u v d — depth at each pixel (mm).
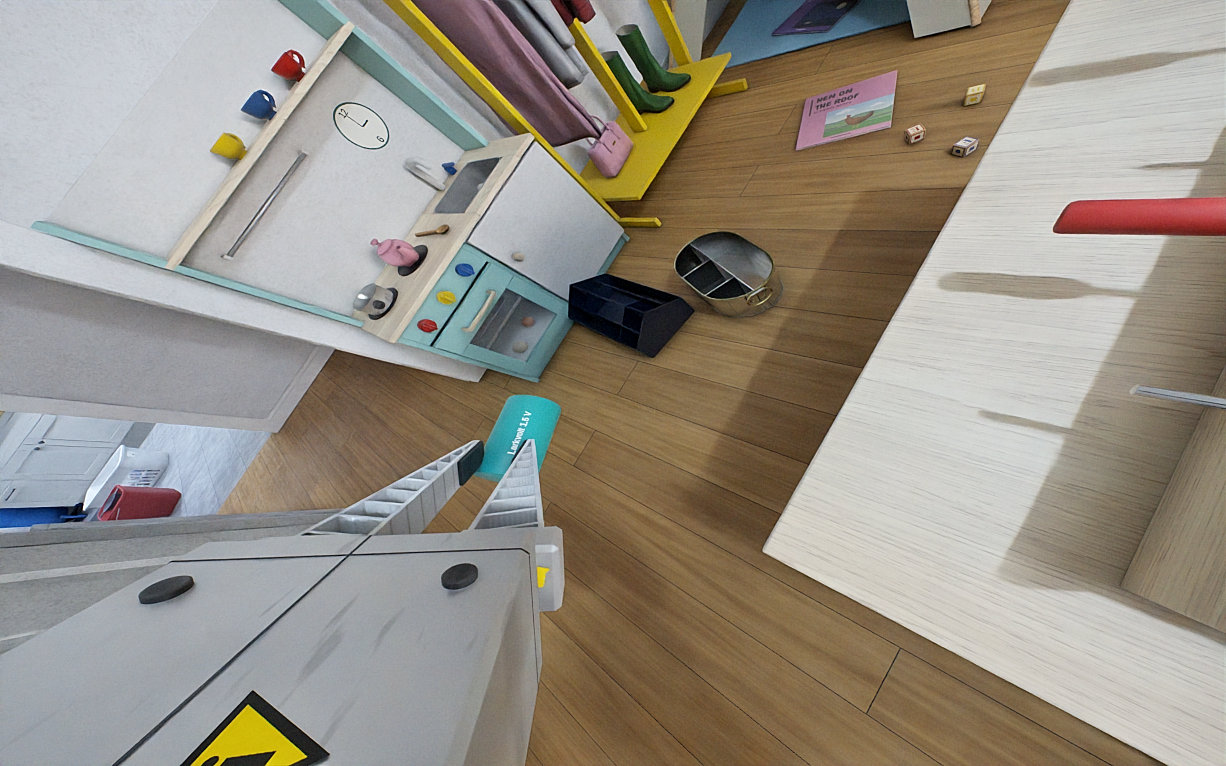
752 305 953
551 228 1117
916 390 322
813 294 964
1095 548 242
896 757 605
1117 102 328
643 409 1085
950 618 262
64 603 765
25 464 3461
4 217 682
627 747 792
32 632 699
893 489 304
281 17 797
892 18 1160
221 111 789
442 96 1078
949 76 1005
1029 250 320
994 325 312
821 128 1138
